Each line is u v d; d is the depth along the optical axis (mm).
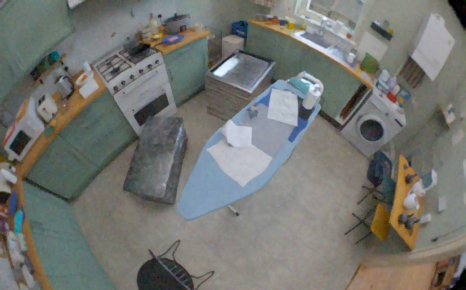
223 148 835
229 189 732
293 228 1421
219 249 1327
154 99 1616
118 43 1315
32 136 728
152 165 1342
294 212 1501
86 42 1005
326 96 1824
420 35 486
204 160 800
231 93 1579
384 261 810
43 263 412
